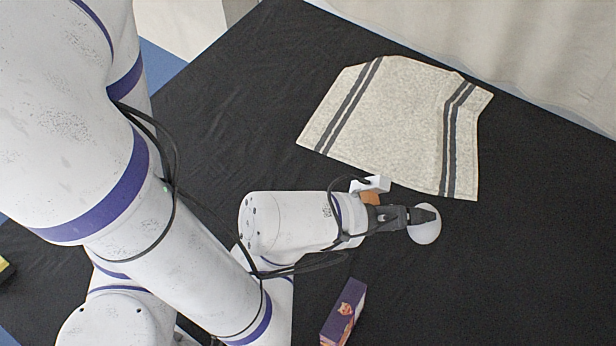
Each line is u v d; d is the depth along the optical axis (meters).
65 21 0.392
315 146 1.376
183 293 0.601
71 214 0.424
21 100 0.351
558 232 1.220
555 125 1.390
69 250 1.241
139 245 0.509
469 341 1.091
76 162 0.399
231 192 1.313
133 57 0.534
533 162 1.329
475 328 1.106
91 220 0.438
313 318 1.130
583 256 1.185
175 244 0.545
